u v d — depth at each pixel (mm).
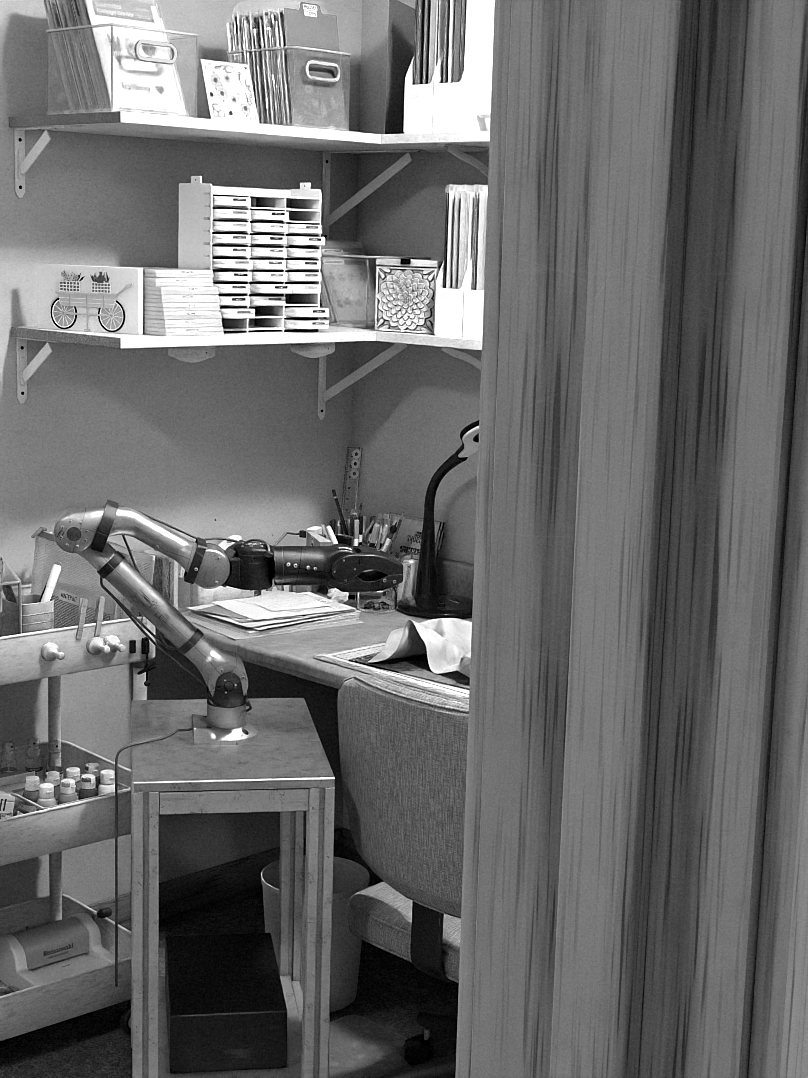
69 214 3334
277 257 3335
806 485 518
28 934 3229
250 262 3243
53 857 3428
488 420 606
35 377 3332
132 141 3414
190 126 3072
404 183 3762
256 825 3927
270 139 3365
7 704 3394
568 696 573
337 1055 3174
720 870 549
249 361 3713
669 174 523
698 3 519
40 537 3278
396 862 2683
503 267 587
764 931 546
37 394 3341
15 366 3296
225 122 3127
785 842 537
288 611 3498
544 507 586
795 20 498
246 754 2757
